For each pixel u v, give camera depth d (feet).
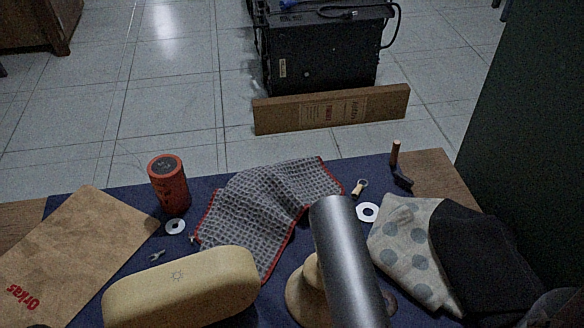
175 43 8.336
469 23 8.763
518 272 1.434
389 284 1.475
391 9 5.590
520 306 1.359
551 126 1.385
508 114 1.603
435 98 6.888
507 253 1.484
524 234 1.598
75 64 7.828
